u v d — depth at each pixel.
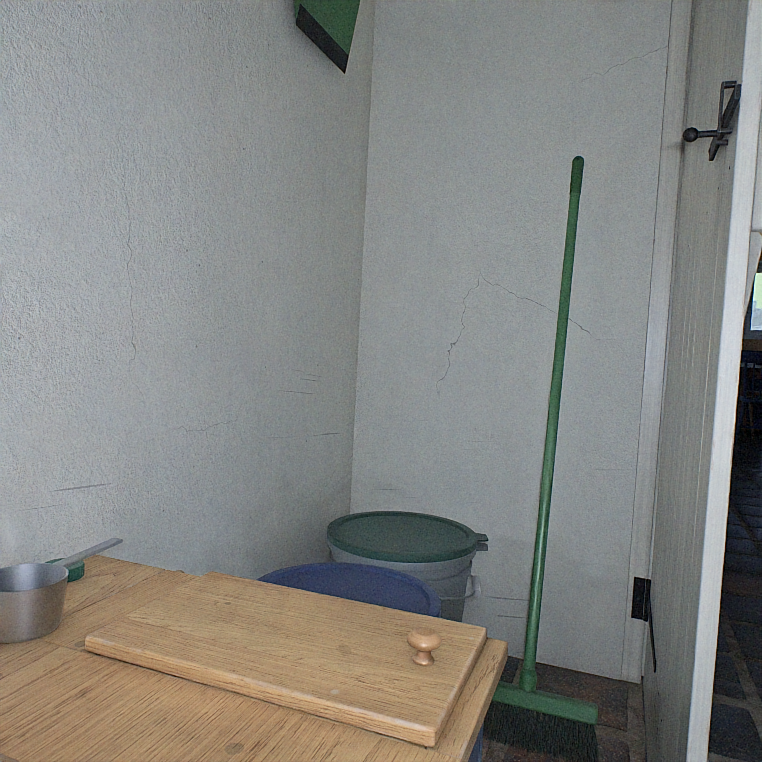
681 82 1.465
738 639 1.819
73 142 0.833
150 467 1.014
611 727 1.360
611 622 1.558
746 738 1.342
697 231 1.017
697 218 1.032
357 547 1.356
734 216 0.671
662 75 1.478
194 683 0.586
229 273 1.177
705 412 0.759
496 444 1.643
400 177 1.709
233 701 0.560
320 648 0.629
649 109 1.490
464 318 1.661
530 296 1.600
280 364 1.375
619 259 1.524
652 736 1.160
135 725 0.518
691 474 0.853
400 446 1.735
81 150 0.846
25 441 0.797
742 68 0.667
